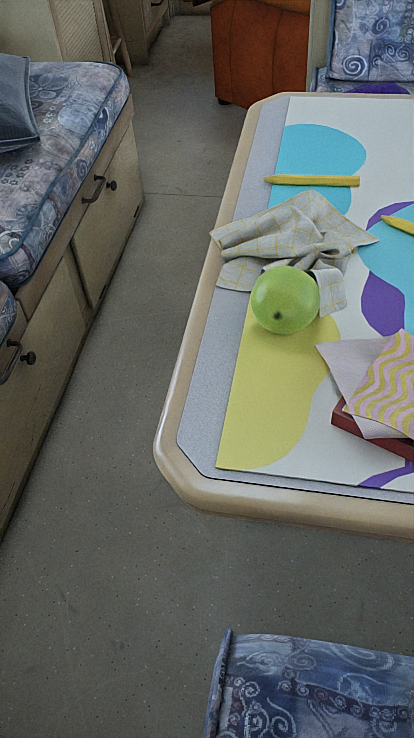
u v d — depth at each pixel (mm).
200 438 561
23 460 1293
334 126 886
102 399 1494
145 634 1135
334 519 508
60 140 1397
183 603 1167
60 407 1487
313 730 639
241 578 1190
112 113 1559
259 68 2116
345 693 661
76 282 1523
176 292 1720
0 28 1784
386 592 1155
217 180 2058
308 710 652
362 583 1169
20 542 1268
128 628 1144
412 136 856
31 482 1358
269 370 603
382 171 807
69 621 1159
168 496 1314
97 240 1587
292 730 641
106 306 1702
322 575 1184
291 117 910
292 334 632
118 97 1593
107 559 1233
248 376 600
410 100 919
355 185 786
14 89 1344
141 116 2366
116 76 1618
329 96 948
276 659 691
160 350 1584
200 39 2779
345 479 522
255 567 1202
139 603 1172
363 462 531
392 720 643
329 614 1137
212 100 2411
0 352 1151
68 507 1313
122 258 1830
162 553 1233
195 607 1161
